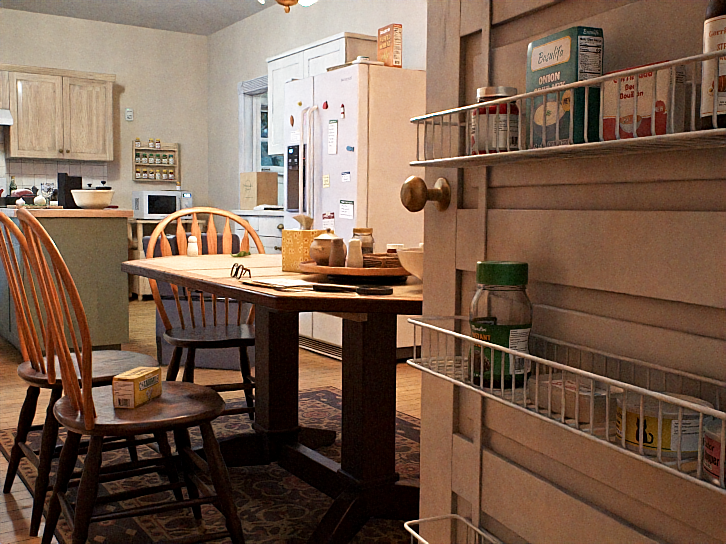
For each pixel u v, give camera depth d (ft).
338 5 20.146
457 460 3.885
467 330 3.838
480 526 3.752
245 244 11.054
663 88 2.323
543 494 3.238
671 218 2.565
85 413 5.831
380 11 18.592
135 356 8.544
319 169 15.869
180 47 26.919
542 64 2.824
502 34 3.505
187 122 27.238
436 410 4.072
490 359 3.102
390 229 15.214
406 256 5.885
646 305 2.725
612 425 2.868
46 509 7.917
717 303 2.401
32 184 24.601
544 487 3.230
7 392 12.911
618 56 2.798
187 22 25.435
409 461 9.532
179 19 25.037
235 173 25.817
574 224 3.018
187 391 6.975
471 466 3.762
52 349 7.264
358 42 18.182
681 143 2.343
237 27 25.306
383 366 7.244
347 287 5.880
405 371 14.885
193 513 7.693
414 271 5.909
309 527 7.536
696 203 2.512
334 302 5.607
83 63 25.212
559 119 2.729
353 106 14.733
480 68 3.642
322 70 18.870
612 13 2.822
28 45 24.283
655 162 2.645
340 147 15.168
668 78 2.309
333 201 15.454
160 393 6.811
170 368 10.512
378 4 18.651
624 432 2.338
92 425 5.894
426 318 3.712
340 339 15.408
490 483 3.610
